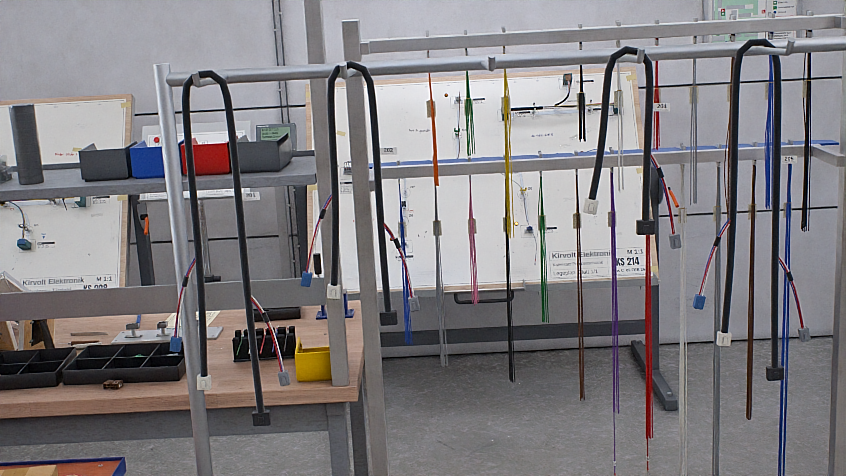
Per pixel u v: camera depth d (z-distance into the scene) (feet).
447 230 15.331
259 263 17.557
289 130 15.193
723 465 13.377
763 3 16.559
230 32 16.716
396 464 13.921
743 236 17.417
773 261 6.658
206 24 16.690
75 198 15.402
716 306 9.265
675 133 17.042
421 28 16.690
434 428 14.987
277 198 15.572
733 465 13.361
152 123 17.044
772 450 13.715
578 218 9.083
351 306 10.817
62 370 8.989
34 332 9.690
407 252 15.256
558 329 16.175
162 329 10.101
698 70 16.816
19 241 15.252
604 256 15.150
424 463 13.905
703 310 17.704
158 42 16.756
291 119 17.020
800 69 16.805
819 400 15.204
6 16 16.675
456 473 13.570
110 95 16.100
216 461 14.308
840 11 16.601
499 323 17.770
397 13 16.639
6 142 15.932
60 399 8.698
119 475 8.120
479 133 15.741
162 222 17.408
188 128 6.123
